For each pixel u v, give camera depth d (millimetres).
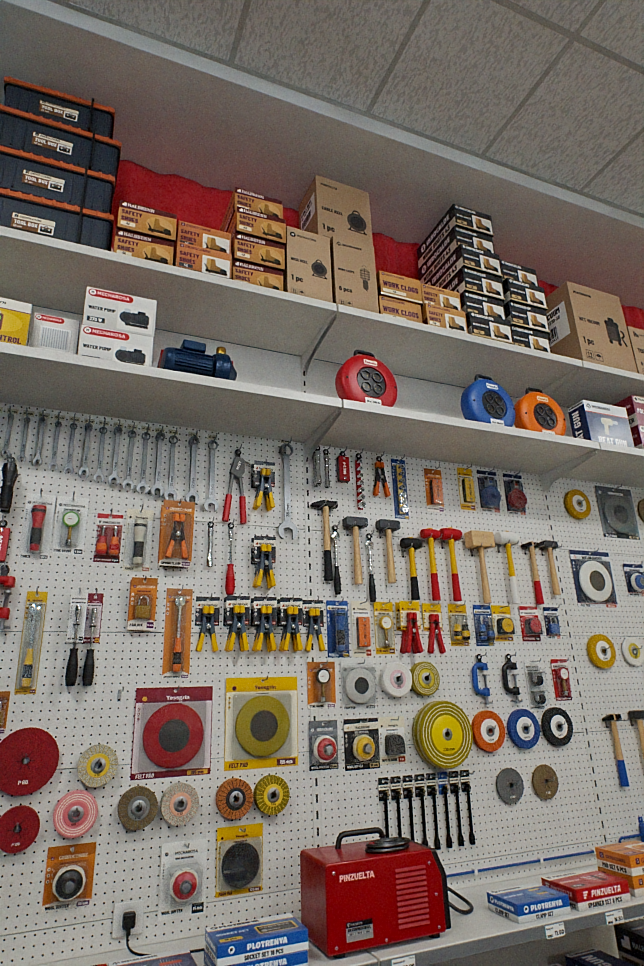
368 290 2453
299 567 2298
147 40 2242
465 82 2459
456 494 2709
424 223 3082
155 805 1816
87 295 2003
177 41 2269
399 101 2527
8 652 1837
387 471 2604
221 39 2267
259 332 2447
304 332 2458
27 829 1684
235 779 1925
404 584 2451
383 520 2457
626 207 3128
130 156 2647
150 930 1744
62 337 1984
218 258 2195
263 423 2297
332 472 2495
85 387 1992
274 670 2131
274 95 2409
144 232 2110
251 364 2518
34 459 2020
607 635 2777
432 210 3001
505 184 2863
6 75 2291
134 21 2197
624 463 2838
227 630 2114
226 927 1590
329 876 1637
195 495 2191
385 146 2643
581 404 2822
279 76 2409
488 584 2552
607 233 3194
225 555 2201
